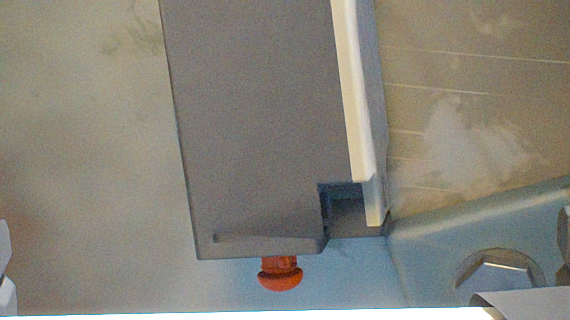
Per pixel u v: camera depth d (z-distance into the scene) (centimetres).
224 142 26.2
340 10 25.2
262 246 26.5
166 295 30.4
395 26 28.3
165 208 30.0
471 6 28.0
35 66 29.6
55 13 29.3
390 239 28.2
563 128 28.3
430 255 28.1
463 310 13.2
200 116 26.1
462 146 28.7
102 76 29.5
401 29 28.3
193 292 30.3
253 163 26.2
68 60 29.5
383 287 29.7
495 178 28.7
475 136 28.6
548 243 27.7
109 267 30.5
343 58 25.4
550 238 27.6
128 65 29.3
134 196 30.0
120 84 29.5
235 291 30.2
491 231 27.8
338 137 25.8
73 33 29.3
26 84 29.8
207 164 26.3
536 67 28.1
